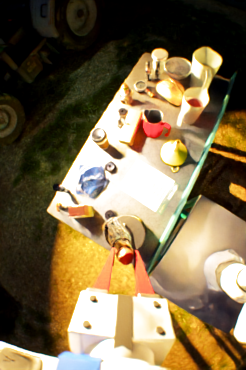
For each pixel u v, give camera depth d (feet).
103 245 2.165
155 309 0.411
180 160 2.131
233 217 2.131
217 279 1.679
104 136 2.100
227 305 1.896
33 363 0.219
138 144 2.370
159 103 2.453
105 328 0.348
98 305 0.413
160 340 0.322
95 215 2.264
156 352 0.331
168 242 3.807
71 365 0.216
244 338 0.847
